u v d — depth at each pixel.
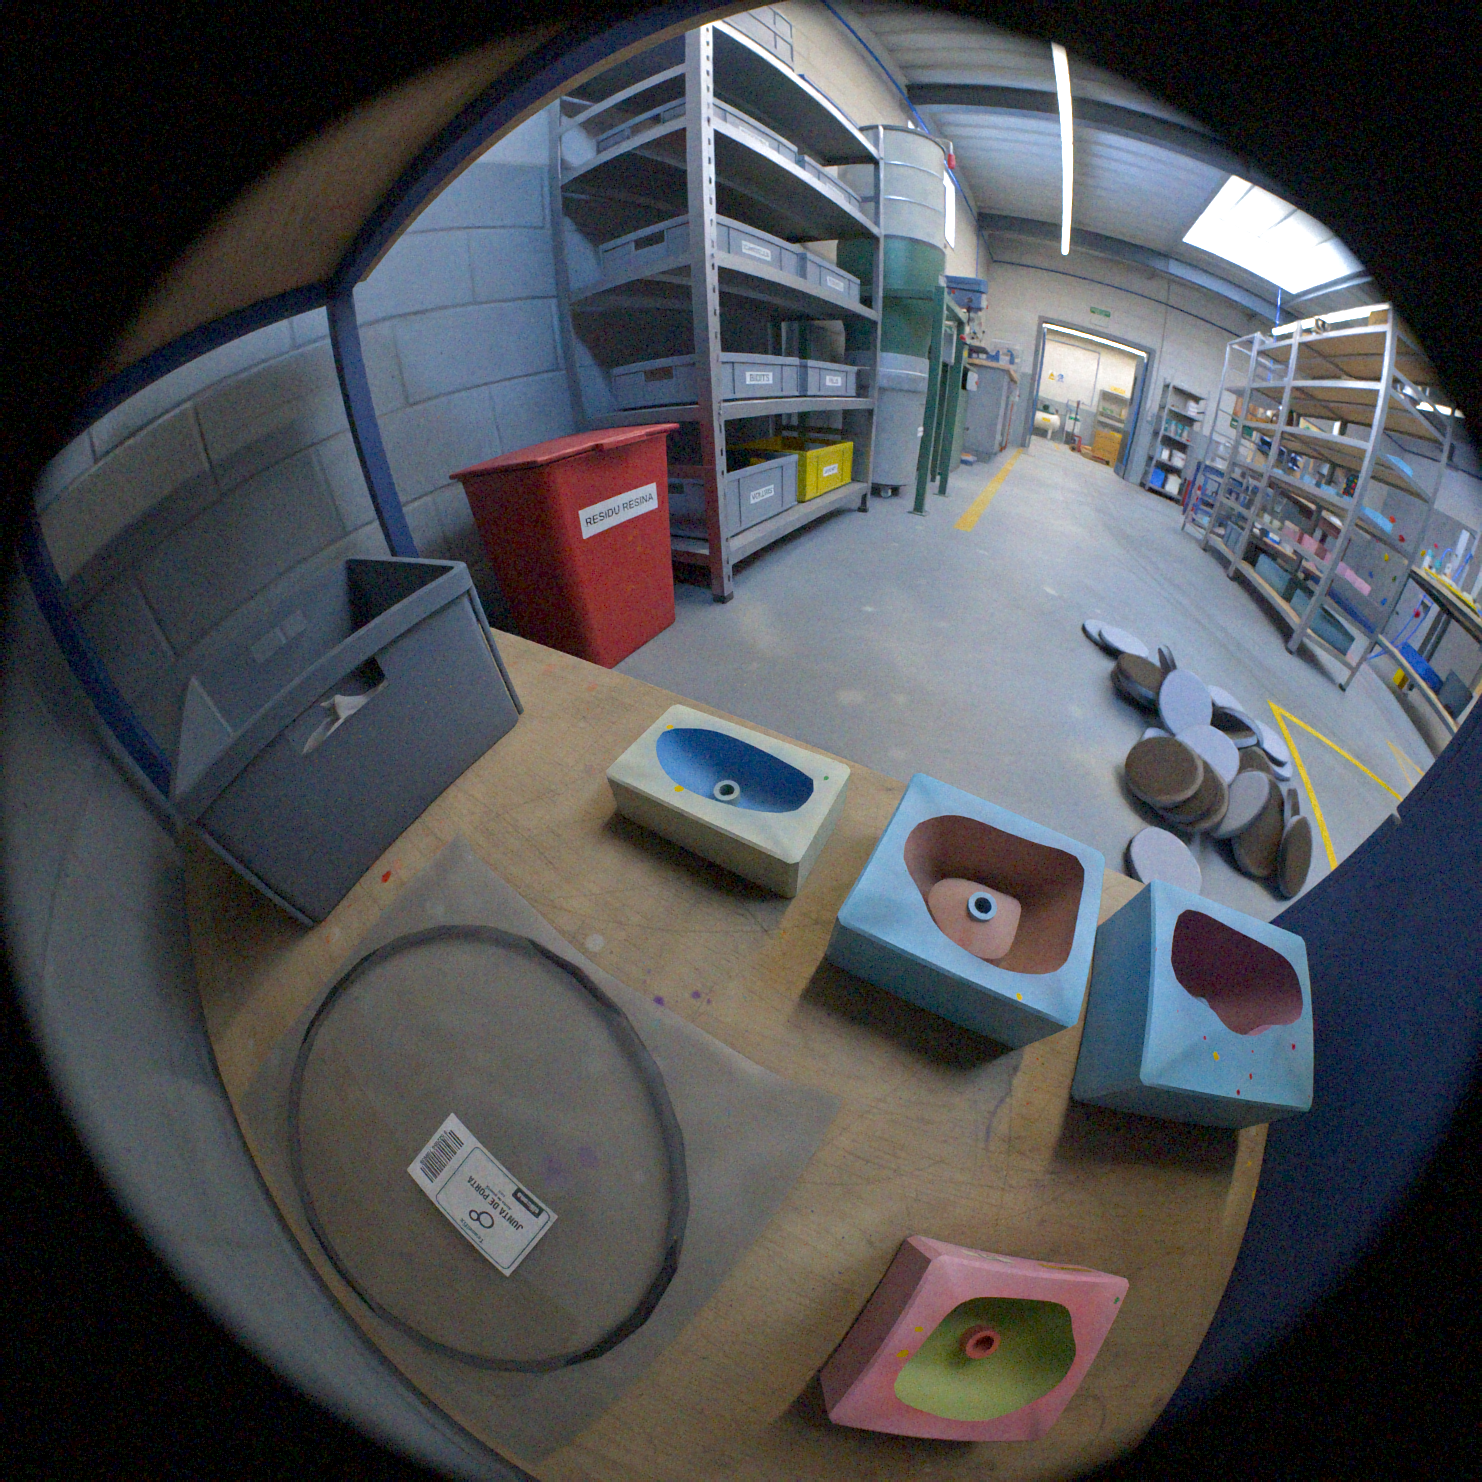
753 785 0.329
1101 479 3.776
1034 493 2.282
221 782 0.157
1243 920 0.177
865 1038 0.226
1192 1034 0.141
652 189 0.493
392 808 0.306
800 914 0.282
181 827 0.349
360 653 0.237
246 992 0.195
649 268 0.513
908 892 0.222
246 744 0.171
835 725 0.740
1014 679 0.834
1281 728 0.749
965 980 0.189
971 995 0.194
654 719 0.412
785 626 0.960
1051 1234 0.128
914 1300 0.095
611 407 0.936
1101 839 0.567
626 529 0.726
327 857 0.253
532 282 0.545
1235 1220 0.083
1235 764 0.537
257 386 0.247
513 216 0.384
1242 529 1.697
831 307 0.985
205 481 0.254
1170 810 0.551
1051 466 3.686
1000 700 0.786
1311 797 0.580
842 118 0.339
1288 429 0.852
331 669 0.219
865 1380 0.066
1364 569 2.268
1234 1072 0.119
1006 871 0.261
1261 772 0.516
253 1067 0.156
